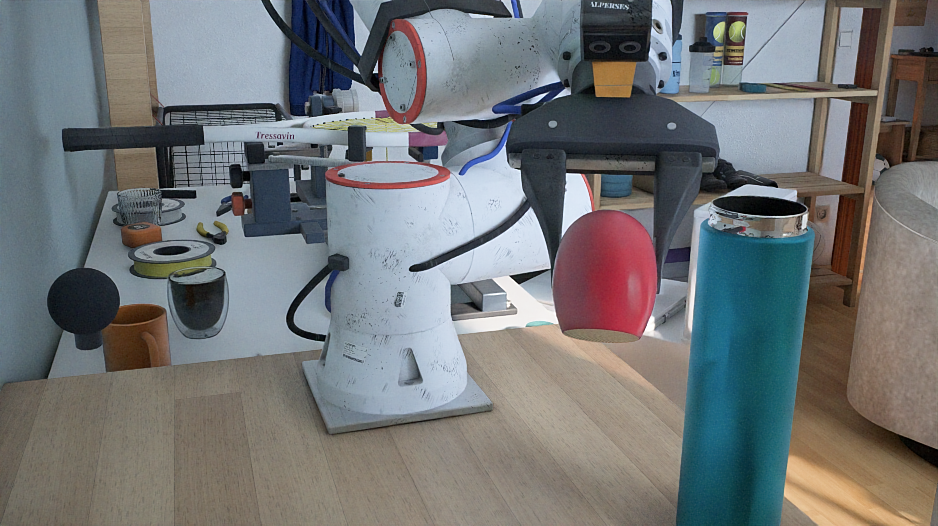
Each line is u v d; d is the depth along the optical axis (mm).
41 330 1248
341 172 844
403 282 819
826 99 3774
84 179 1893
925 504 2298
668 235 541
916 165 2637
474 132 892
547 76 716
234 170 1394
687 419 639
